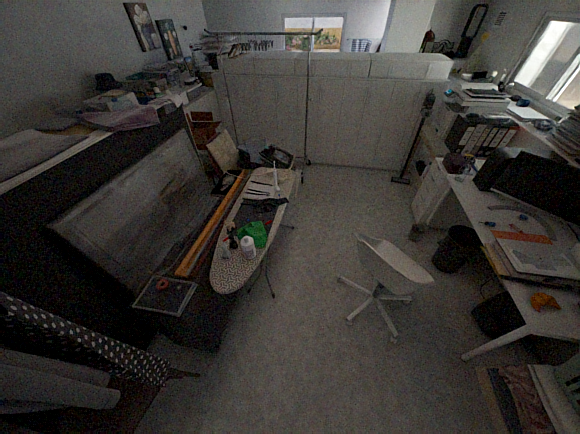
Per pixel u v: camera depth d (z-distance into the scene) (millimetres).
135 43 2953
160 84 2639
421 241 2375
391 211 2723
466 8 3382
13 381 474
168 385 1507
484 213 1635
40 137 1135
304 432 1331
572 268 1181
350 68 2602
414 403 1419
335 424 1354
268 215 1472
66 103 2288
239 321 1804
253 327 1769
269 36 5079
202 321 1364
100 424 1016
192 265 1309
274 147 1851
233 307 1889
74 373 663
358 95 2761
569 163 1573
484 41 3291
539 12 2403
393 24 3312
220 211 1652
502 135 2047
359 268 2146
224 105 3192
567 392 1020
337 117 2996
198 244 1427
